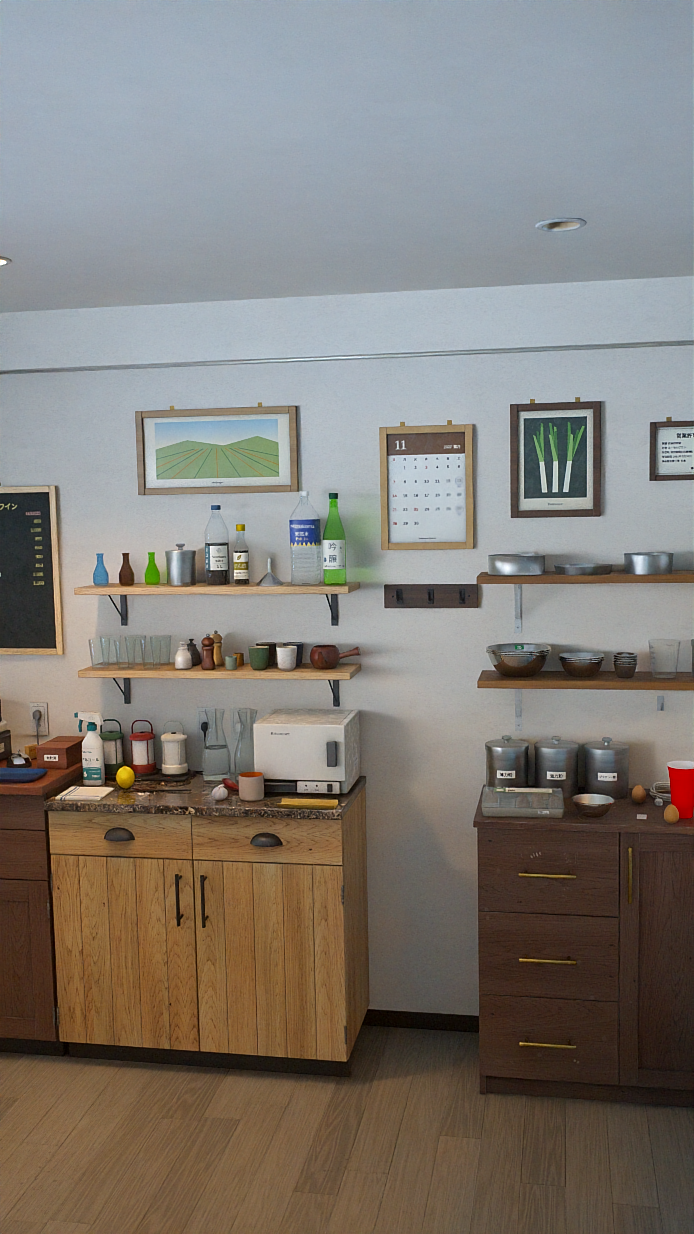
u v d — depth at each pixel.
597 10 1.541
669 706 3.704
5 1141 3.319
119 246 2.894
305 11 1.526
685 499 3.627
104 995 3.704
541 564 3.577
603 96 1.874
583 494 3.675
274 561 3.891
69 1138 3.328
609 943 3.387
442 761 3.859
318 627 3.888
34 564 4.034
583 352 3.636
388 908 3.948
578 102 1.900
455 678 3.821
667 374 3.597
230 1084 3.617
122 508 3.970
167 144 2.079
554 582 3.511
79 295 3.558
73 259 3.036
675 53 1.697
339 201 2.500
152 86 1.789
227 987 3.623
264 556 3.896
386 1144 3.264
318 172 2.276
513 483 3.699
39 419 3.990
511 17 1.558
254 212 2.580
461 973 3.926
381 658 3.860
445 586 3.777
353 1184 3.076
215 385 3.864
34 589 4.044
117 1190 3.070
